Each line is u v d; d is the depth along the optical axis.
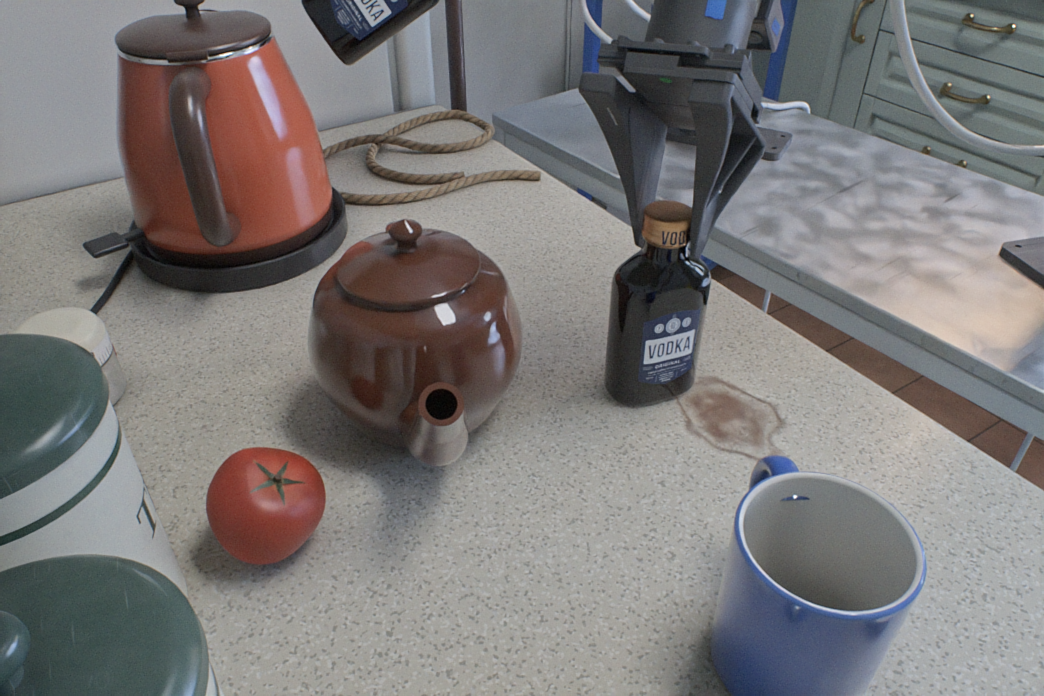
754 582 0.338
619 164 0.480
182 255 0.668
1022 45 1.637
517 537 0.470
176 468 0.516
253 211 0.653
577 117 1.052
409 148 0.895
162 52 0.591
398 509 0.487
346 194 0.797
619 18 2.354
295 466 0.449
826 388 0.574
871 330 0.719
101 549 0.353
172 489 0.501
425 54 0.986
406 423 0.465
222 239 0.602
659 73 0.417
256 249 0.670
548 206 0.796
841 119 2.045
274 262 0.674
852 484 0.373
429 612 0.430
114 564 0.264
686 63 0.418
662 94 0.451
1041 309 0.700
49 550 0.331
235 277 0.668
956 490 0.497
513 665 0.406
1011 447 1.805
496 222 0.770
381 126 0.958
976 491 0.496
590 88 0.435
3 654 0.213
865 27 1.905
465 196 0.814
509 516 0.483
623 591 0.440
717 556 0.458
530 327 0.635
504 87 2.427
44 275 0.700
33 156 0.808
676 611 0.430
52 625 0.241
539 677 0.401
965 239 0.796
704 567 0.453
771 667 0.354
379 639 0.418
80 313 0.547
